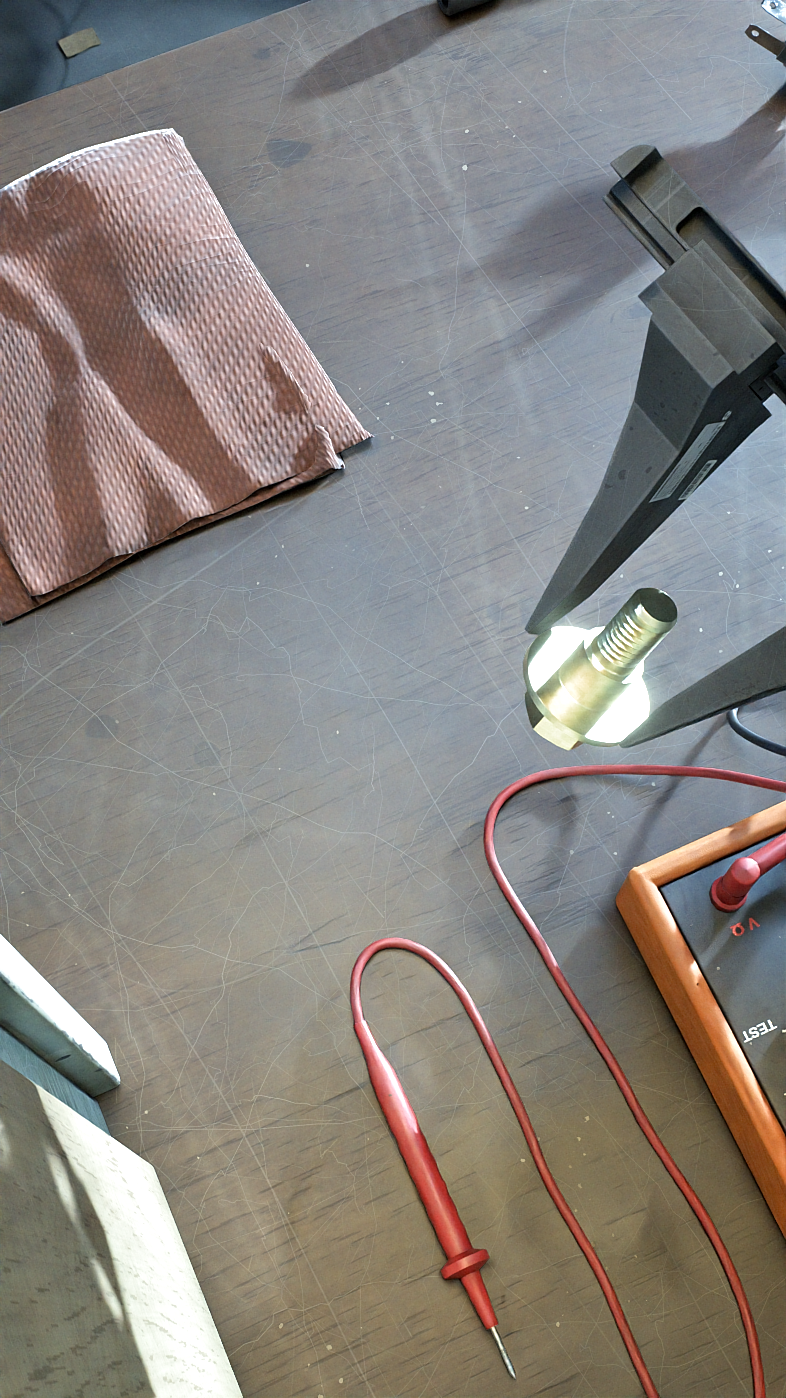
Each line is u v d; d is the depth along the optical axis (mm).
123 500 672
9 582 666
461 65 756
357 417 695
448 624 663
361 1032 602
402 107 748
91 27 1836
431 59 757
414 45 759
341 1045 608
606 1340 573
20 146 742
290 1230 586
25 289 703
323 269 719
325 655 659
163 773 643
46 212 715
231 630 663
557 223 727
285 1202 589
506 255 721
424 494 683
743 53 757
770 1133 556
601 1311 577
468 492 683
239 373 694
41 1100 390
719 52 758
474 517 679
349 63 756
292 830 635
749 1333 571
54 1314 297
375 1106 600
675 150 740
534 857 631
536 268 719
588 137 742
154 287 702
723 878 568
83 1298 334
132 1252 437
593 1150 595
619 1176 592
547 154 739
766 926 581
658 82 752
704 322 379
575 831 634
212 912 624
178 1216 588
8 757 645
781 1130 557
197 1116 599
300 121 746
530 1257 583
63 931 622
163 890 627
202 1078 604
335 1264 582
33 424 684
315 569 672
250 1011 612
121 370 695
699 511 680
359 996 609
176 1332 458
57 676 656
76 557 665
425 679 655
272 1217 587
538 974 616
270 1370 571
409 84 752
